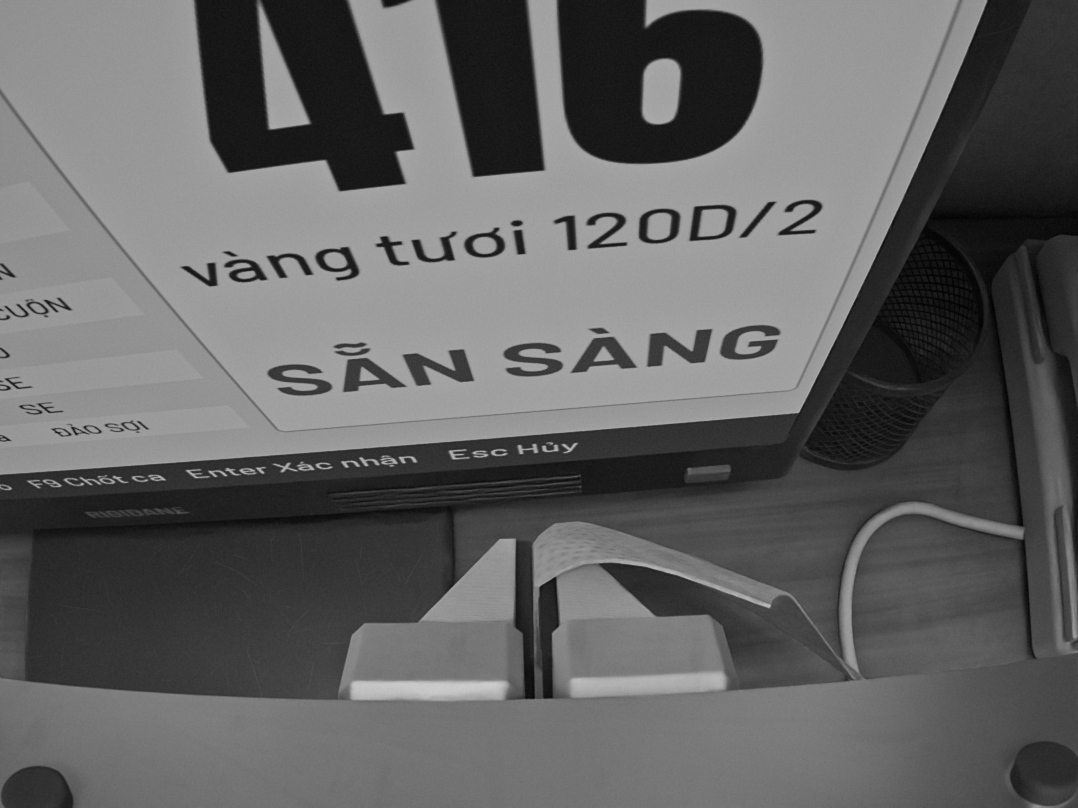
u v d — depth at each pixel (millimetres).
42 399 237
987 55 139
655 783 65
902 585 414
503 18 128
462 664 86
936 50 137
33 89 128
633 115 151
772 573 420
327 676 400
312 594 414
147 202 161
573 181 168
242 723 71
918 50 137
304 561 419
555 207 175
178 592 416
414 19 127
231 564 420
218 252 179
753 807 63
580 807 63
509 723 72
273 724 71
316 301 201
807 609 413
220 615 412
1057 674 73
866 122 155
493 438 287
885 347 454
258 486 320
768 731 70
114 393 237
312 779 66
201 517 352
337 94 141
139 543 426
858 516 427
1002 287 441
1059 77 381
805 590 416
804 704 73
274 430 269
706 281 205
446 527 423
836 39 135
